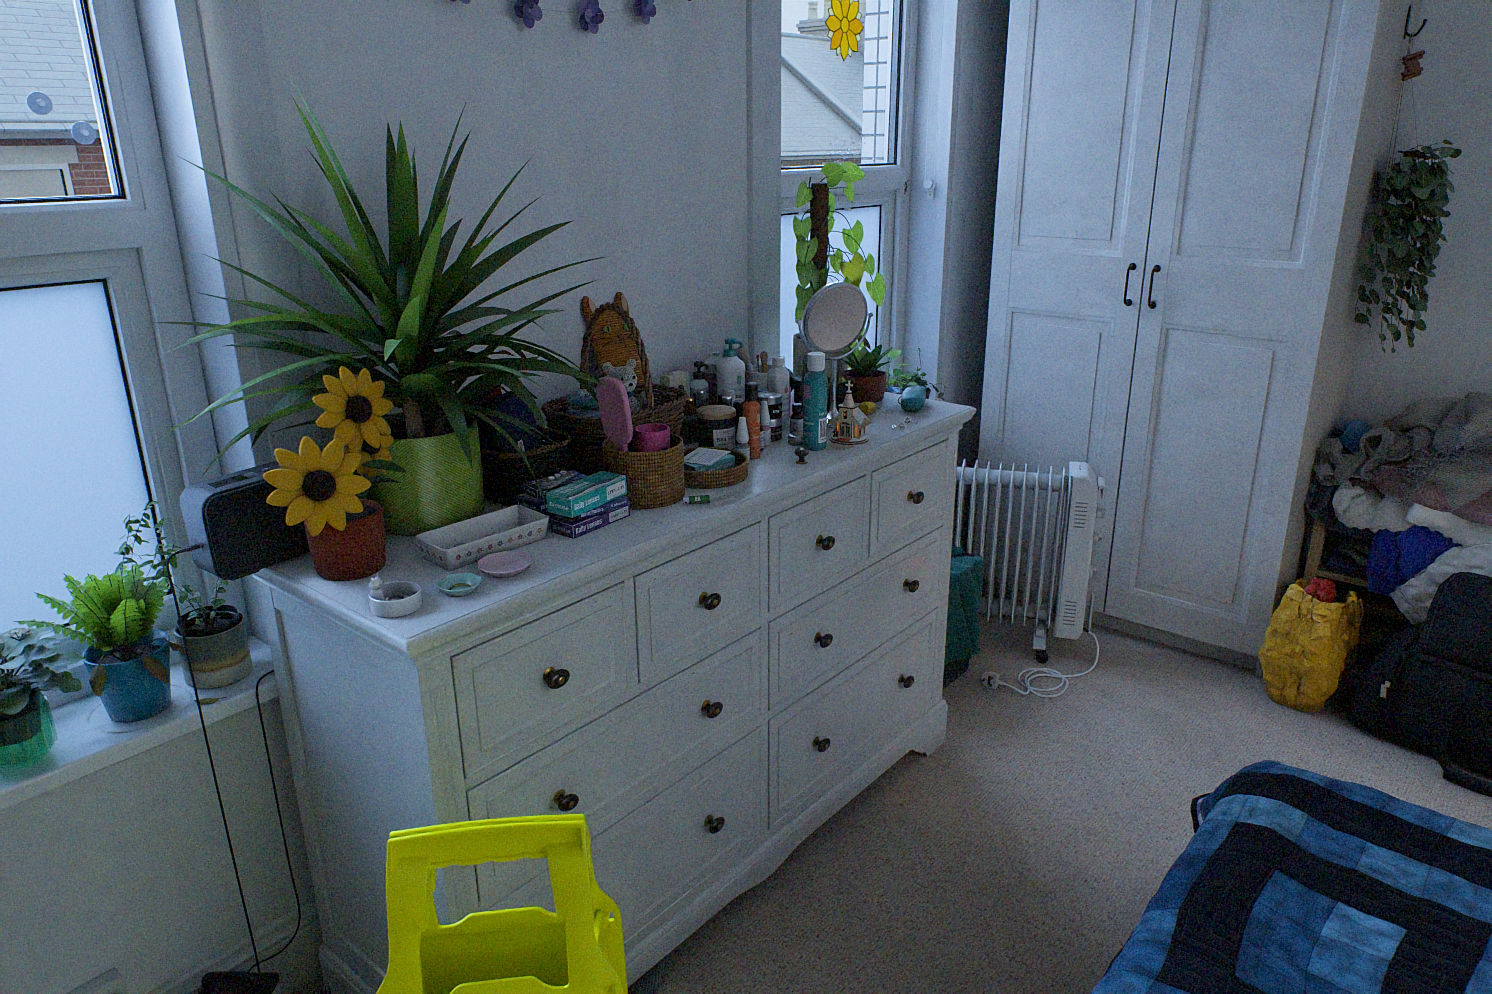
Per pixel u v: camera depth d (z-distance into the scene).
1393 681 2.738
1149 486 3.204
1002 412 3.462
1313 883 1.457
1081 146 3.068
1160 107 2.892
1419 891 1.443
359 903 1.796
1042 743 2.810
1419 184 2.806
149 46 1.589
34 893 1.615
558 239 2.149
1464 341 3.067
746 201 2.584
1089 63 2.992
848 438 2.218
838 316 2.305
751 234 2.605
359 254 1.590
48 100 1.536
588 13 2.046
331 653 1.602
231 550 1.532
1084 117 3.040
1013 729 2.878
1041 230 3.214
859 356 2.597
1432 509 2.820
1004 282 3.333
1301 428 2.870
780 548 2.027
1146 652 3.301
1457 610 2.641
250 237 1.644
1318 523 3.142
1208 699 3.023
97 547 1.740
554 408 2.054
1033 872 2.318
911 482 2.393
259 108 1.614
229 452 1.791
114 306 1.675
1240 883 1.442
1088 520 3.085
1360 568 3.119
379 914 1.750
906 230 3.424
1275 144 2.737
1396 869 1.484
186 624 1.770
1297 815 1.590
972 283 3.598
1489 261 2.978
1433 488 2.814
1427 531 2.873
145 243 1.659
